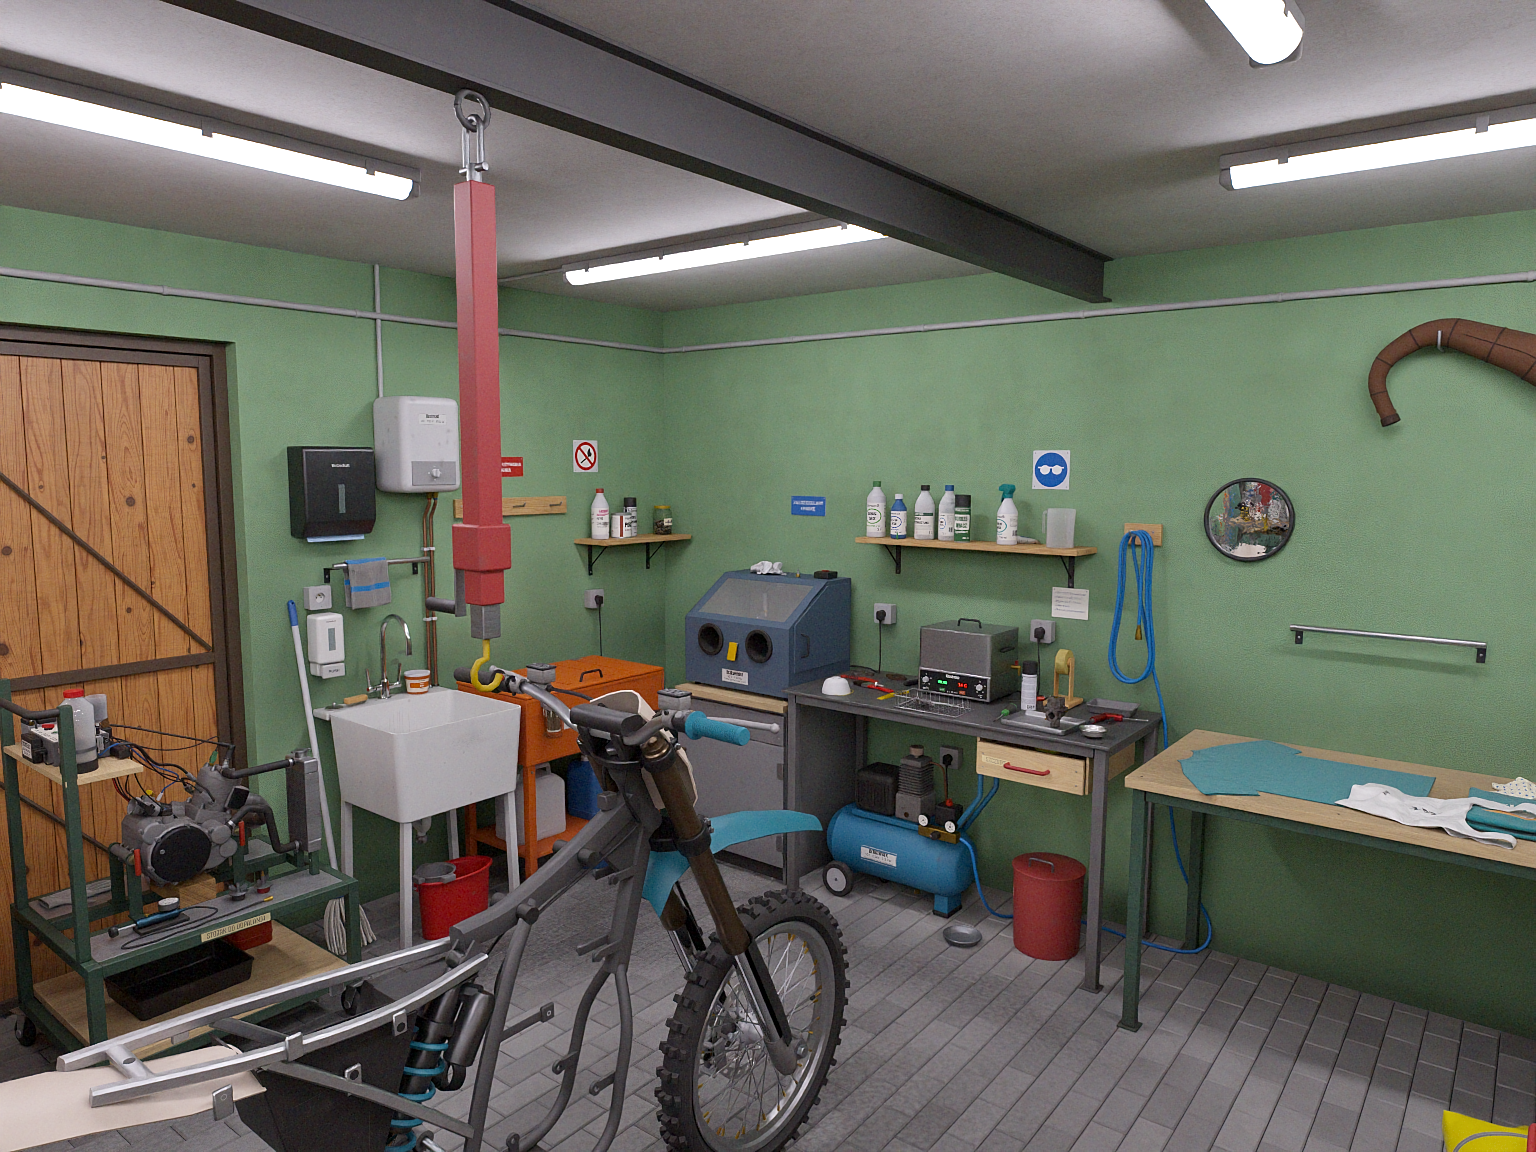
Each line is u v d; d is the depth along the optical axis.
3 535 3.262
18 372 3.262
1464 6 1.712
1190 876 3.822
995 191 2.920
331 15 1.497
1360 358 3.390
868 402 4.601
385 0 1.560
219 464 3.729
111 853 3.097
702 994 2.302
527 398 4.694
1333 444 3.462
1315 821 2.900
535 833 4.186
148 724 3.642
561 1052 3.174
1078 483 4.028
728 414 5.118
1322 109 2.222
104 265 3.323
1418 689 3.366
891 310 4.487
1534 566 3.145
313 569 3.955
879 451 4.587
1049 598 4.144
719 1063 2.445
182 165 2.681
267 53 1.939
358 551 4.096
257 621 3.800
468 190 1.684
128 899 3.025
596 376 5.010
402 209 3.155
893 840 4.177
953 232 2.975
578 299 4.886
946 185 2.853
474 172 1.699
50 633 3.384
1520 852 2.610
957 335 4.300
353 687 4.122
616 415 5.132
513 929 4.008
